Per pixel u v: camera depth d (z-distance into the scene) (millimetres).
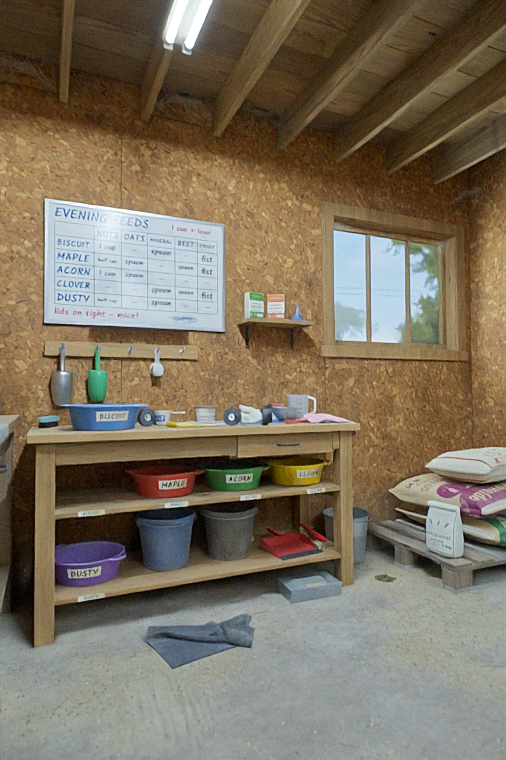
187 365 2616
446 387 3353
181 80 2513
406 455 3197
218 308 2682
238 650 1784
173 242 2589
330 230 2983
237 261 2749
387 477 3130
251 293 2652
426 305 36991
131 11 2062
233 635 1822
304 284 2921
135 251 2507
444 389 3345
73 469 2371
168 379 2572
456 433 3379
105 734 1348
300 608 2130
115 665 1690
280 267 2859
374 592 2297
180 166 2630
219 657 1737
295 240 2904
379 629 1936
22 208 2311
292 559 2294
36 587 1823
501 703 1472
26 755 1272
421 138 2886
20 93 2320
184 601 2209
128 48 2280
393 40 2240
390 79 2518
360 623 1988
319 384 2945
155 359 2520
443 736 1332
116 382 2464
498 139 2861
